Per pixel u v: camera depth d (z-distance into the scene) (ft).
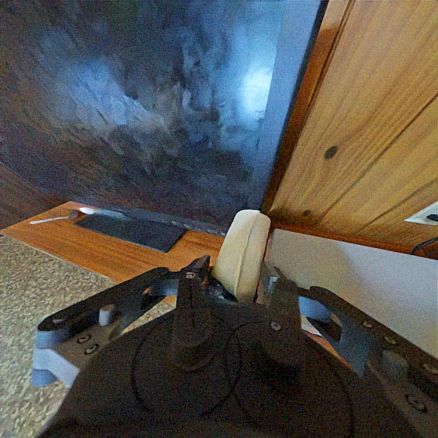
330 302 0.236
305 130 1.091
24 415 1.690
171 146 0.710
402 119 0.889
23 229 1.880
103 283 2.974
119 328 0.187
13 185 4.109
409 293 0.877
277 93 0.435
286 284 0.289
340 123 0.996
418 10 0.624
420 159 1.010
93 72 0.555
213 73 0.445
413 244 1.596
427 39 0.668
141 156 0.833
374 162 1.111
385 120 0.915
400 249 1.463
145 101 0.578
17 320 2.477
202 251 1.510
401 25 0.661
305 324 0.766
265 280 0.371
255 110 0.485
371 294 0.878
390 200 1.299
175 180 0.904
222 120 0.542
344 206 1.498
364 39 0.718
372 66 0.773
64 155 1.089
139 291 0.242
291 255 1.124
